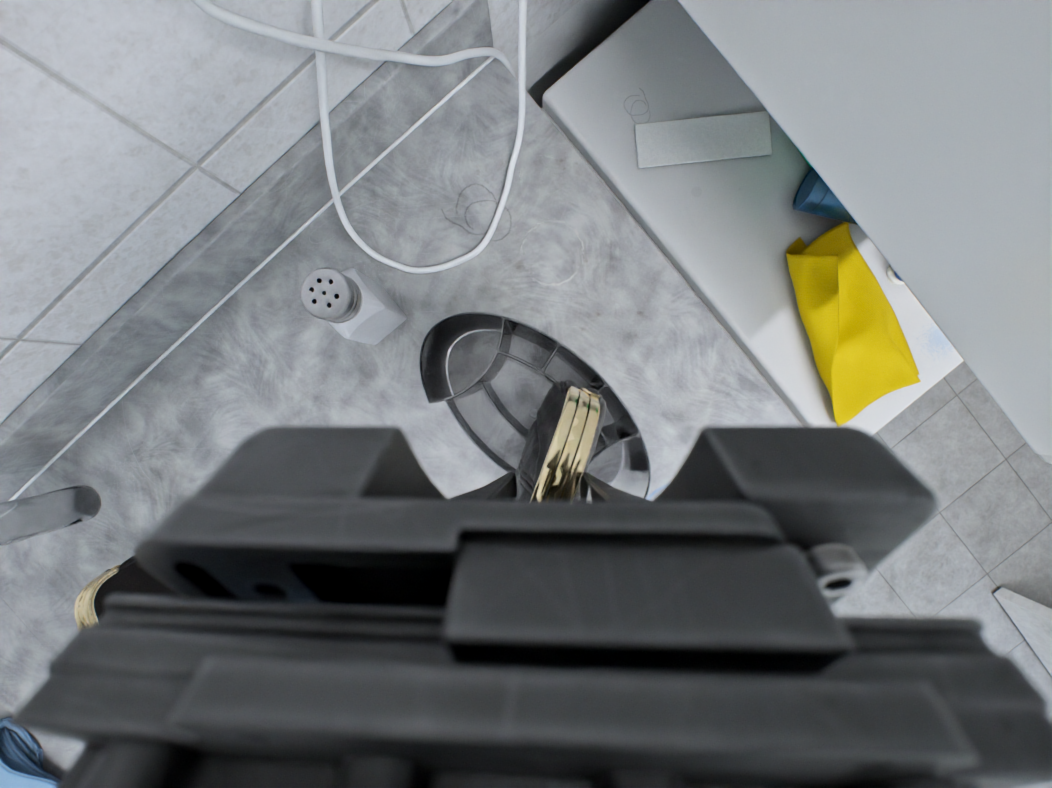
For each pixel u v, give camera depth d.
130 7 0.182
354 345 0.371
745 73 0.211
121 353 0.336
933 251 0.195
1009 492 1.257
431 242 0.364
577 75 0.401
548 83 0.472
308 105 0.285
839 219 0.380
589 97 0.402
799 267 0.384
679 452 0.370
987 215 0.166
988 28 0.129
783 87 0.200
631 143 0.403
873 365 0.401
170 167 0.254
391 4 0.266
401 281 0.366
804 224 0.404
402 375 0.371
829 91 0.184
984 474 1.255
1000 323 0.191
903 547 1.274
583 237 0.361
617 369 0.367
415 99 0.334
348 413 0.374
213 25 0.210
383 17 0.270
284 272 0.368
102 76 0.195
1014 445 1.248
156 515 0.384
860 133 0.185
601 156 0.405
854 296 0.403
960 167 0.162
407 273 0.366
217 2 0.203
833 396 0.395
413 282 0.366
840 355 0.403
